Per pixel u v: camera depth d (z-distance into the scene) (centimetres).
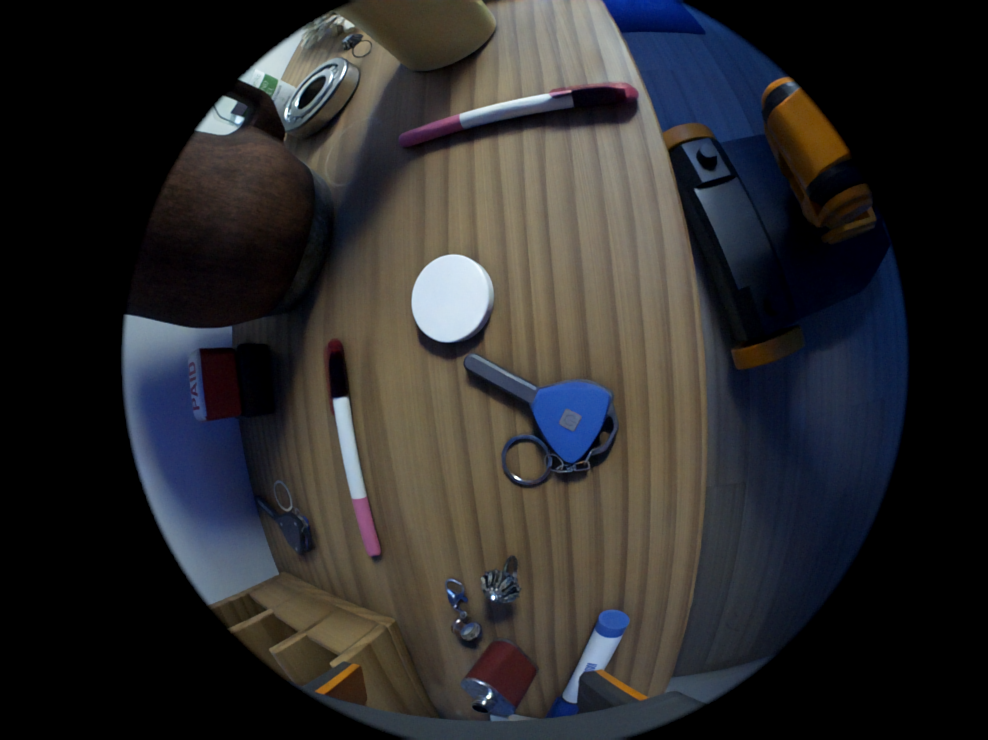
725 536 85.7
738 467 85.0
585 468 16.4
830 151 23.0
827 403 75.2
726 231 68.0
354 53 21.9
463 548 19.1
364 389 20.8
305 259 19.6
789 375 79.8
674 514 15.5
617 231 16.0
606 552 16.5
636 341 15.9
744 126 78.6
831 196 27.6
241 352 21.6
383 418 20.4
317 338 22.1
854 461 70.4
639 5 82.7
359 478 20.5
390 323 20.0
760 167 65.2
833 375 74.4
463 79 18.3
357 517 20.3
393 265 19.9
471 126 17.7
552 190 16.9
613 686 7.9
